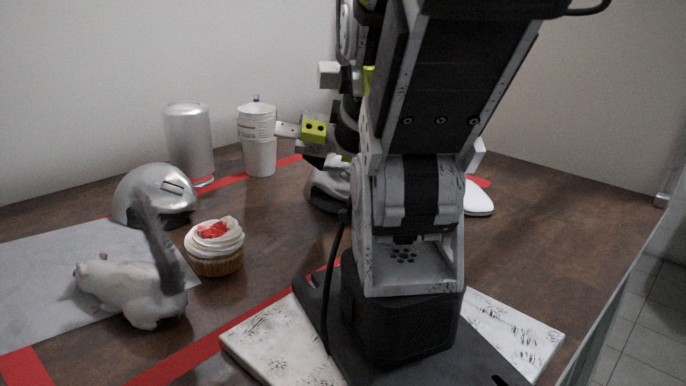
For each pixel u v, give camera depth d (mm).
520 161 838
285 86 927
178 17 719
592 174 769
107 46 657
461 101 262
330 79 546
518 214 650
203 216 618
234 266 503
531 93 795
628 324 1675
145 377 374
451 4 189
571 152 781
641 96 685
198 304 457
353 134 504
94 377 373
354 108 468
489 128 870
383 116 271
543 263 541
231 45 805
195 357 395
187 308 451
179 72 750
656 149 694
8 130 603
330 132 553
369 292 334
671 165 670
